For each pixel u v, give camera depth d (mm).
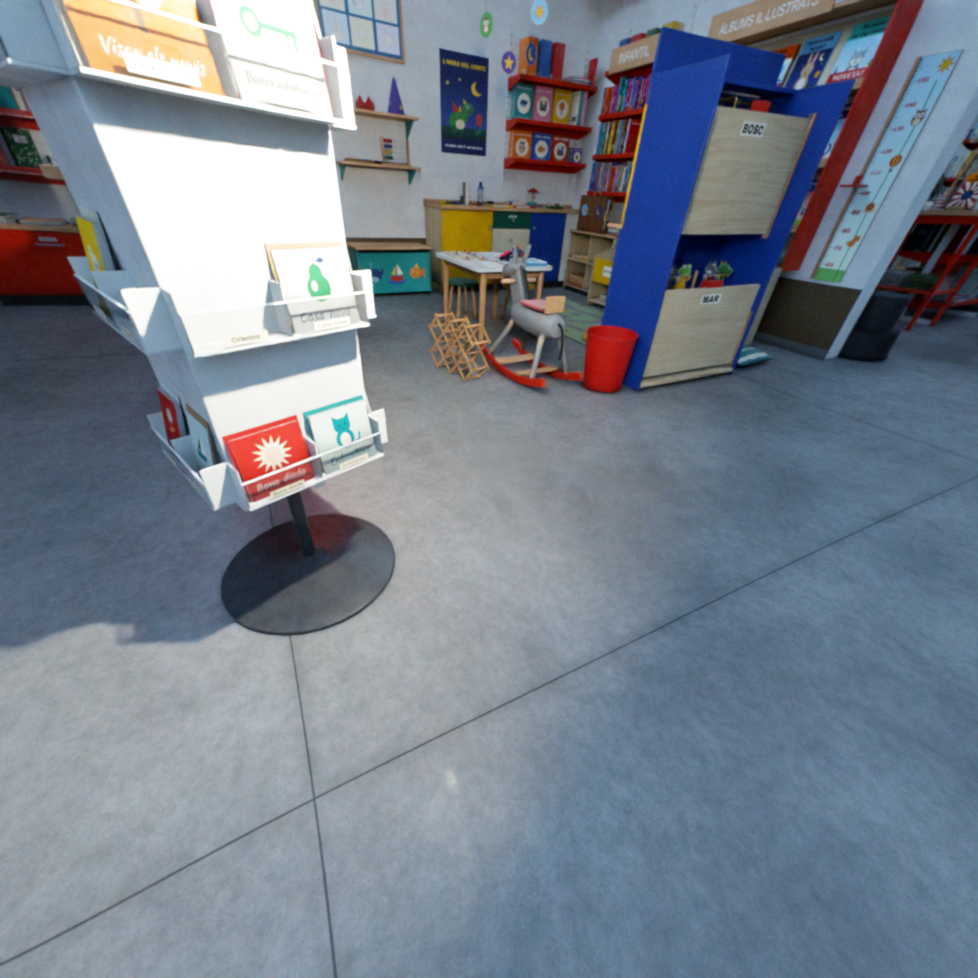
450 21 3809
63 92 539
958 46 2411
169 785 800
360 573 1217
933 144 2550
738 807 812
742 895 714
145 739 862
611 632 1120
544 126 4554
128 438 1808
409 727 899
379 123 3934
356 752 855
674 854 749
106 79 498
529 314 2366
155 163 567
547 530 1448
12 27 460
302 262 730
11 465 1608
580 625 1134
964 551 1460
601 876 720
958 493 1756
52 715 896
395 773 827
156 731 874
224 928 659
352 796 794
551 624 1133
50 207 3351
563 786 823
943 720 977
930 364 3189
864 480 1809
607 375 2403
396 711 925
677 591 1248
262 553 1261
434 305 4089
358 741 872
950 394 2687
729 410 2357
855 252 2918
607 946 659
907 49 2572
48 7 459
